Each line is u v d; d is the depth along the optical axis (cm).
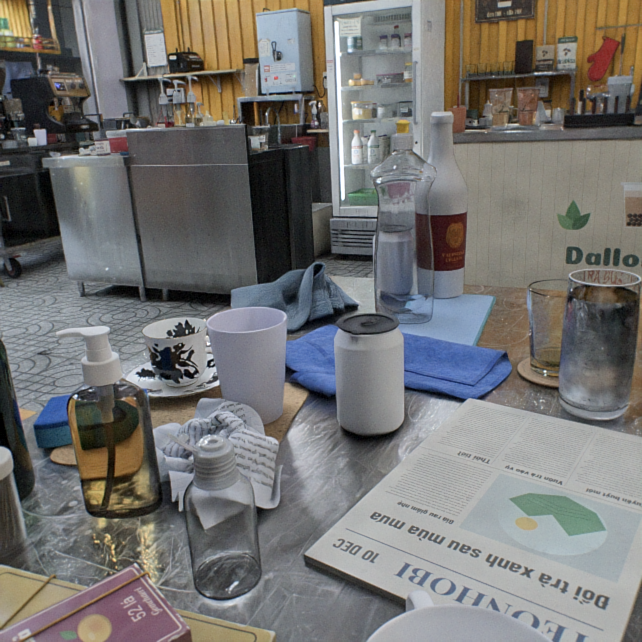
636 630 37.5
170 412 67.7
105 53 543.0
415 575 42.0
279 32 478.7
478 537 45.4
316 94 512.0
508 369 73.9
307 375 70.8
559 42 416.2
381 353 57.5
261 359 60.7
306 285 96.3
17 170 439.6
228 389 62.4
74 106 507.5
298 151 362.8
